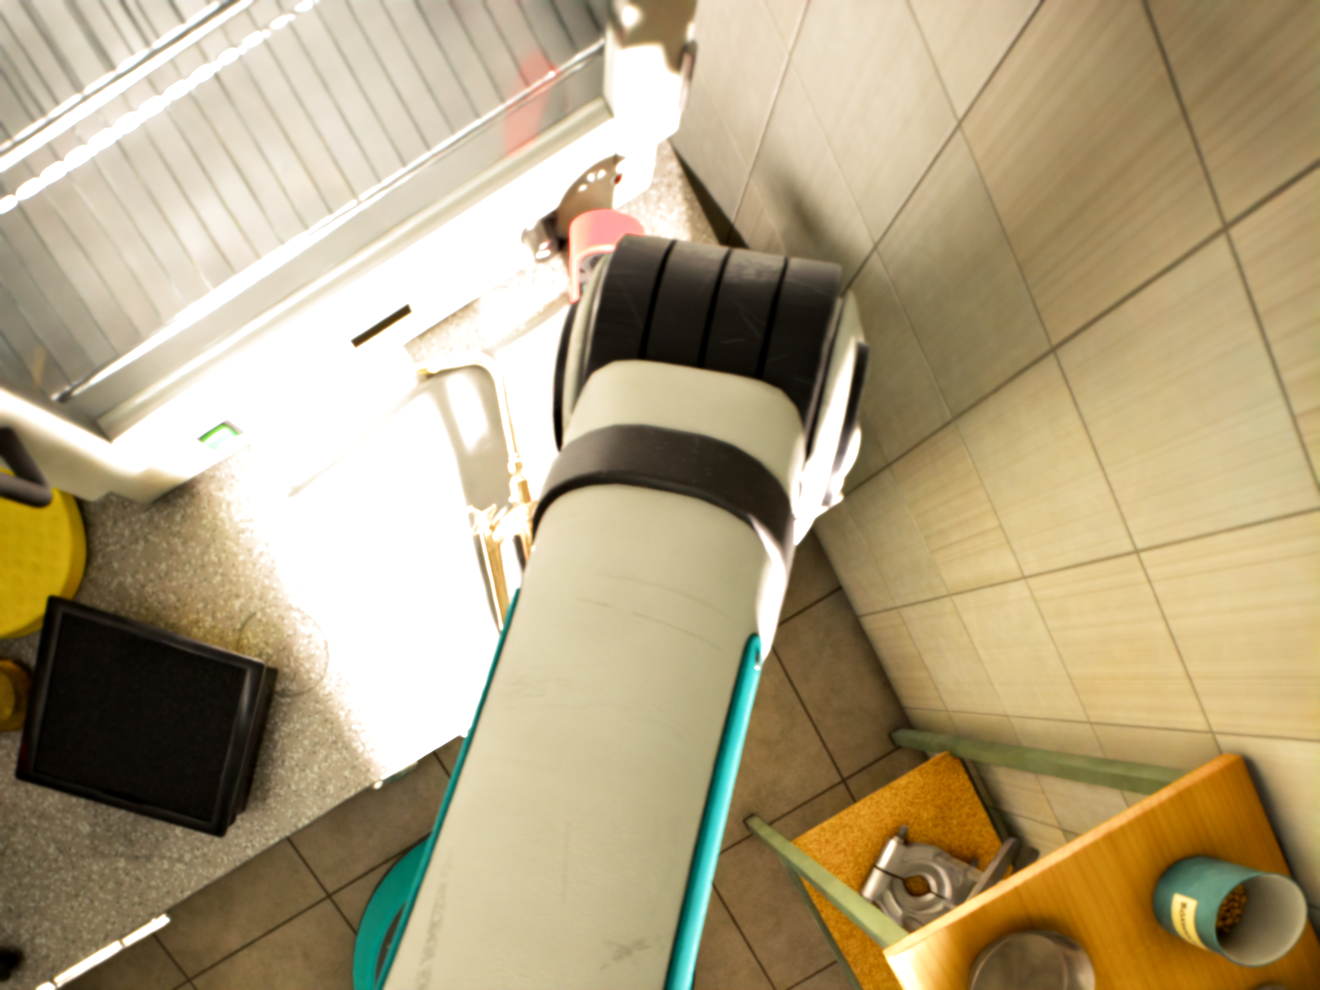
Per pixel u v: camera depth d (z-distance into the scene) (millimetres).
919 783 1366
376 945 1356
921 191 774
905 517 1159
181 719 587
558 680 154
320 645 636
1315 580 616
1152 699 872
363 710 648
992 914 796
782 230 1040
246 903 1587
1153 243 587
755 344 189
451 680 647
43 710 578
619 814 145
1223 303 564
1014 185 671
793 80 858
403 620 635
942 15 645
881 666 1578
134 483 564
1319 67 444
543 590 166
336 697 645
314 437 606
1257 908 775
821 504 226
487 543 616
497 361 603
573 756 148
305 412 602
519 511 599
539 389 609
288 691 641
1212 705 793
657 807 148
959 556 1080
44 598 594
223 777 596
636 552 164
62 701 579
